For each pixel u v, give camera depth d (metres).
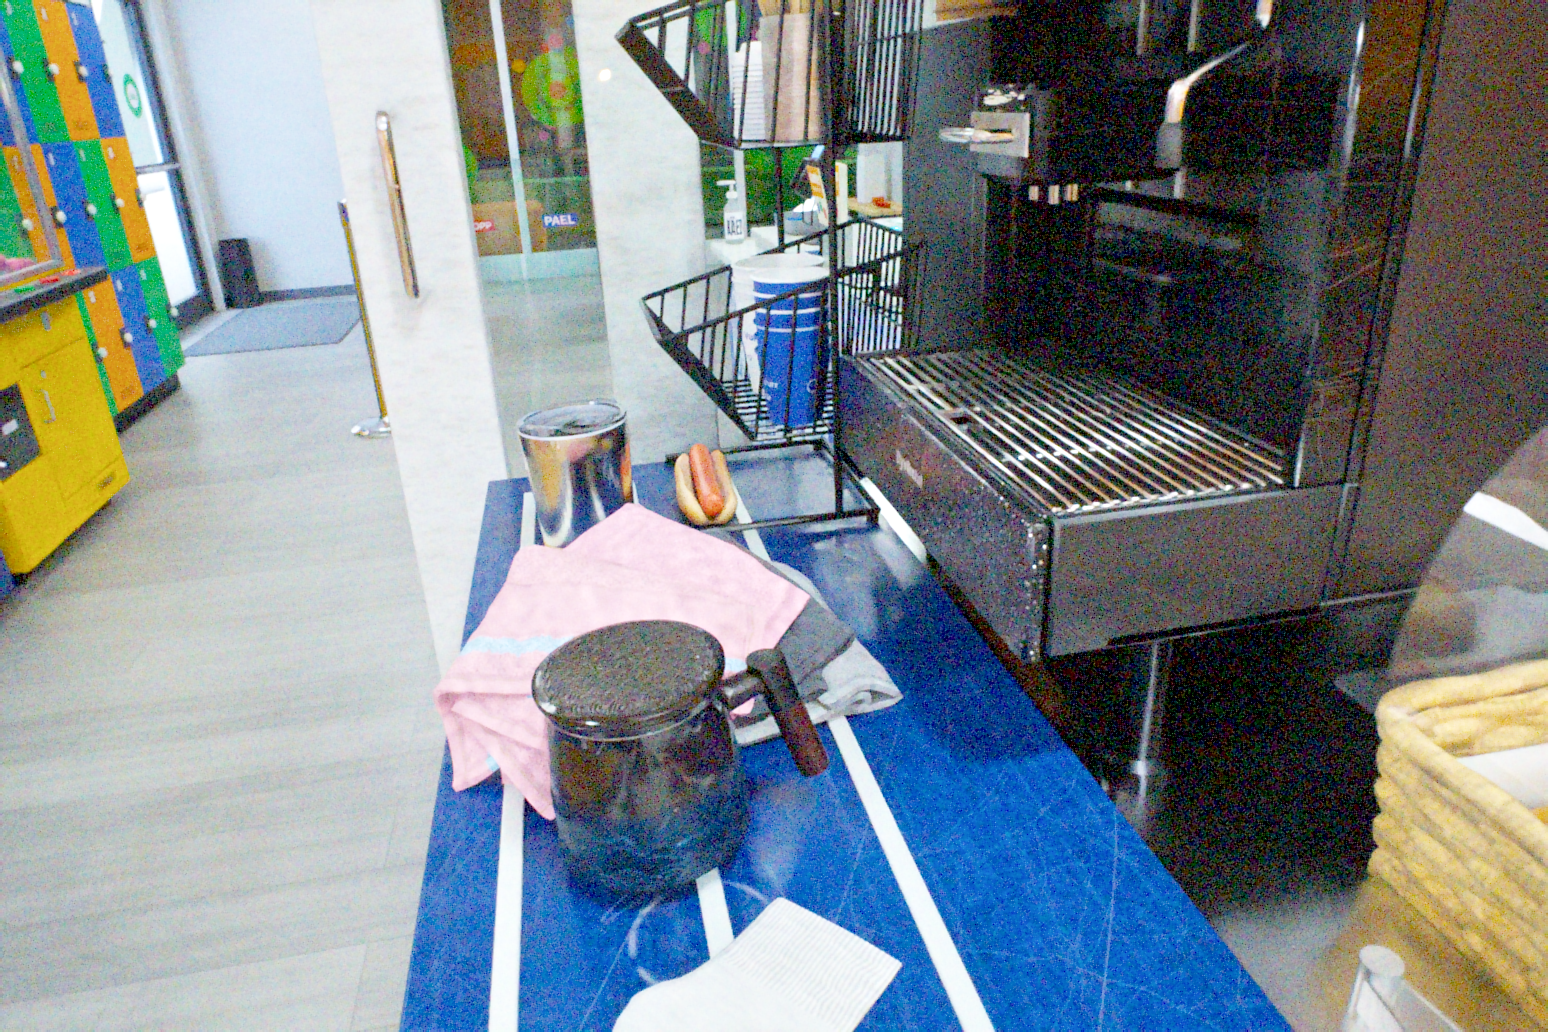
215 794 2.026
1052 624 0.474
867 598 0.718
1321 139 0.466
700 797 0.438
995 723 0.571
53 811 1.994
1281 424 0.519
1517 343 0.466
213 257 7.097
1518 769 0.466
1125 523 0.461
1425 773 0.419
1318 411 0.459
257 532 3.304
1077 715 0.609
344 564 3.039
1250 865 0.486
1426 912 0.448
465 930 0.444
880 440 0.673
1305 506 0.478
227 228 7.214
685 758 0.429
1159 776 0.535
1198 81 0.457
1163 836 0.508
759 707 0.561
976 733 0.563
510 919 0.446
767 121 0.746
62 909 1.740
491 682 0.538
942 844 0.482
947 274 0.837
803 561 0.778
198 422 4.547
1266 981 0.423
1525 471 0.496
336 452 4.047
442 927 0.446
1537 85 0.418
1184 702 0.616
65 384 3.277
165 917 1.715
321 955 1.625
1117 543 0.464
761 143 0.737
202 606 2.818
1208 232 0.562
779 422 0.832
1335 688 0.621
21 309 2.826
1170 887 0.449
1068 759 0.538
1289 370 0.508
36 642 2.660
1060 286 0.739
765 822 0.502
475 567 0.795
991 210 0.749
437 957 0.430
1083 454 0.541
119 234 4.558
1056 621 0.473
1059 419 0.594
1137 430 0.579
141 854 1.866
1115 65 0.603
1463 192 0.430
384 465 3.871
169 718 2.293
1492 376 0.470
